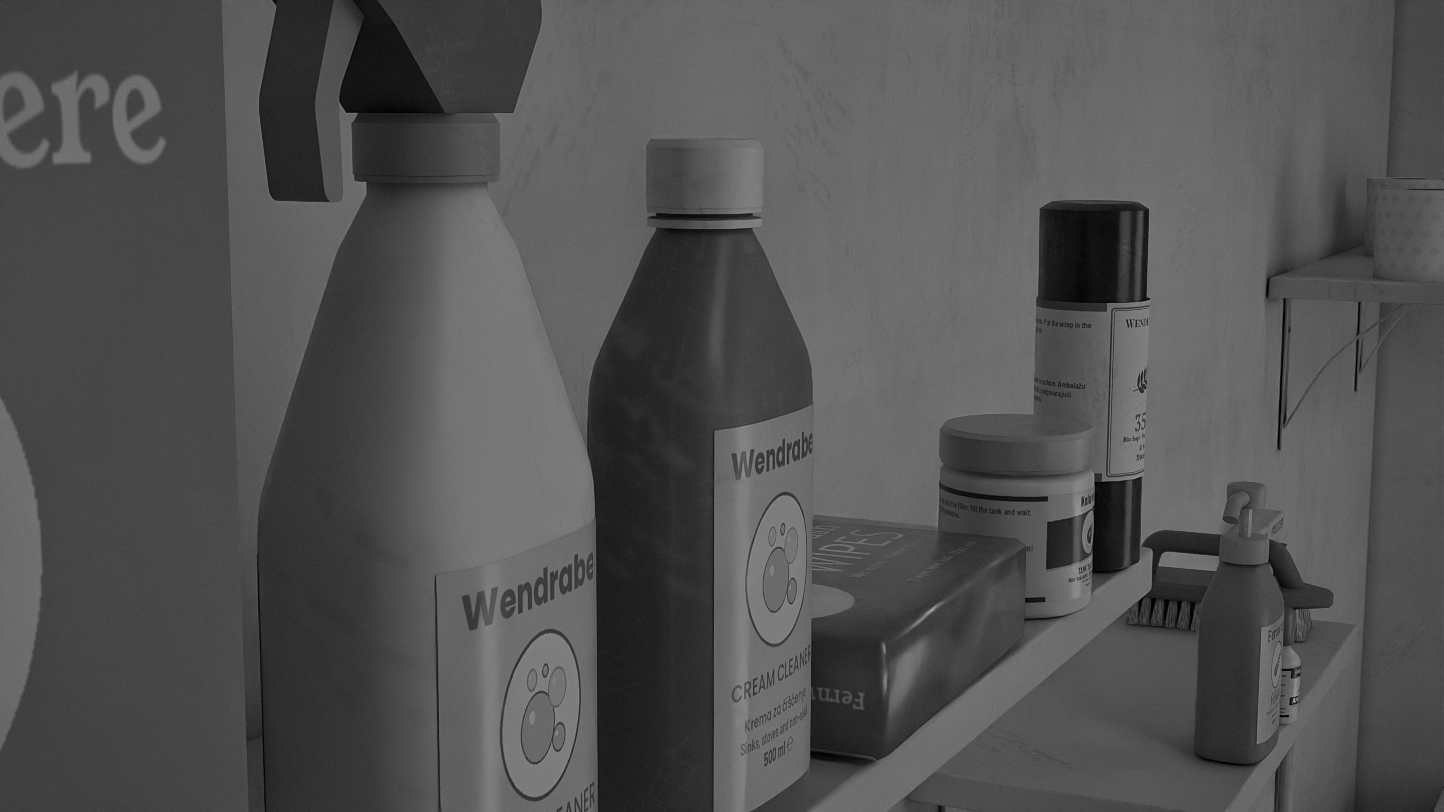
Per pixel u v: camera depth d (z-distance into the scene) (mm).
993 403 1375
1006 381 1398
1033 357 1451
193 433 353
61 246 319
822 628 650
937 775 1250
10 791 316
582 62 847
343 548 418
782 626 562
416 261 427
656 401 525
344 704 423
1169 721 1356
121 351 334
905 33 1180
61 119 317
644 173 903
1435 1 2911
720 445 528
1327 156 2503
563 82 834
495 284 440
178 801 355
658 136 913
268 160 405
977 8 1291
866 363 1160
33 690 319
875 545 771
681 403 524
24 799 319
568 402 469
